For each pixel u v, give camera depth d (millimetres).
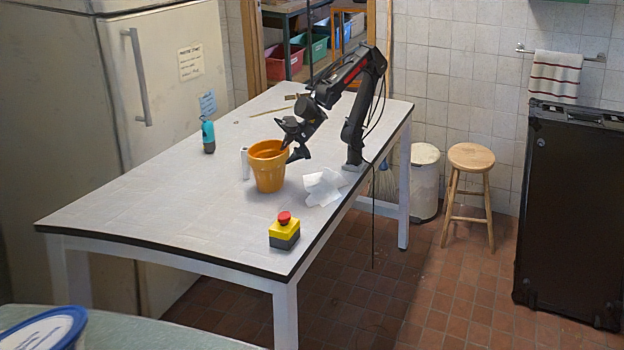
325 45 4918
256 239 1390
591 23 2477
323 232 1457
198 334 964
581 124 2003
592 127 1992
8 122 1961
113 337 974
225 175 1697
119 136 1849
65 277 1528
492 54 2685
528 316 2233
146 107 1824
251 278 1321
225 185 1639
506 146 2812
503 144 2814
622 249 2079
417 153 2744
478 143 2864
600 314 2175
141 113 1876
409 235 2708
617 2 2413
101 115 1843
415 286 2362
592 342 2138
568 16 2501
